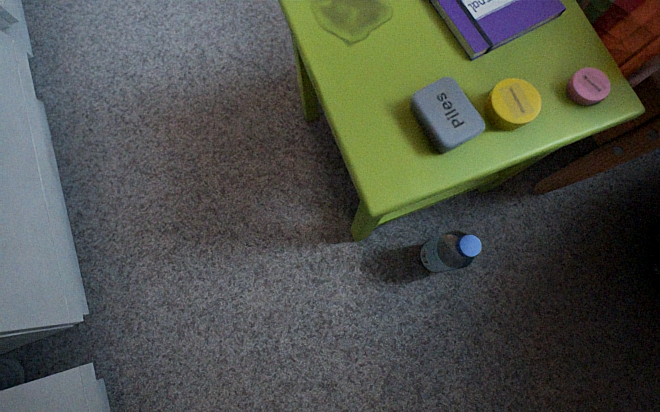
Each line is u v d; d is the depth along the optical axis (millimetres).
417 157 409
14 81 661
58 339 721
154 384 701
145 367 709
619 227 767
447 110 394
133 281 747
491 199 782
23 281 519
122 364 710
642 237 761
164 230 771
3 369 693
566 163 800
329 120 425
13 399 441
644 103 489
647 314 726
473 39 428
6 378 687
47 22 892
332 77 433
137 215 779
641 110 421
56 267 593
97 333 724
